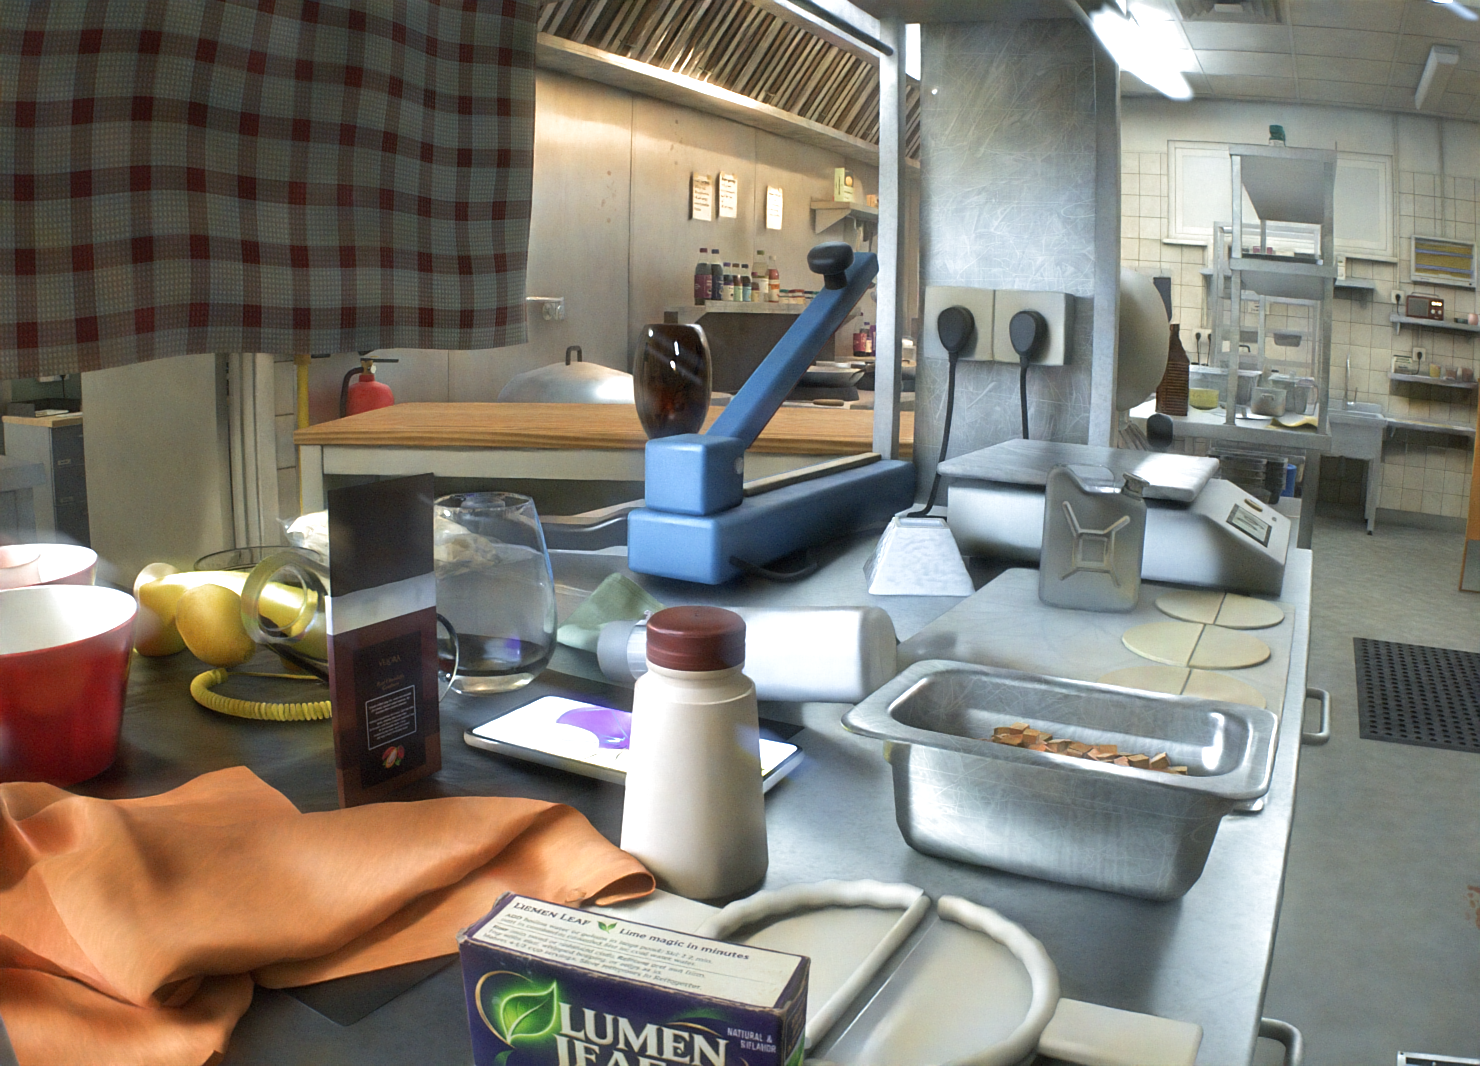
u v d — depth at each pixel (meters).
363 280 0.580
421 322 0.629
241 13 0.473
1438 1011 1.520
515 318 0.700
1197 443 6.984
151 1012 0.297
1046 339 1.188
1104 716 0.472
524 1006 0.257
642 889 0.400
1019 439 1.191
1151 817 0.387
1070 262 1.201
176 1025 0.295
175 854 0.371
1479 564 4.483
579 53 3.441
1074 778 0.401
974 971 0.361
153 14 0.429
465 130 0.639
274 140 0.511
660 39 4.180
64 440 4.035
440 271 0.634
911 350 5.524
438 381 3.439
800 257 5.498
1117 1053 0.296
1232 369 2.601
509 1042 0.262
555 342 3.927
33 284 0.406
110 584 3.324
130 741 0.533
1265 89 5.983
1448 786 2.452
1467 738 2.745
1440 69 4.382
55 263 0.416
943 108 1.243
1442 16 3.822
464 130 0.638
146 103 0.438
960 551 0.991
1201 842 0.388
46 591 0.542
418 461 2.045
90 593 0.546
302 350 0.551
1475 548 4.485
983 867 0.446
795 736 0.596
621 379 3.302
